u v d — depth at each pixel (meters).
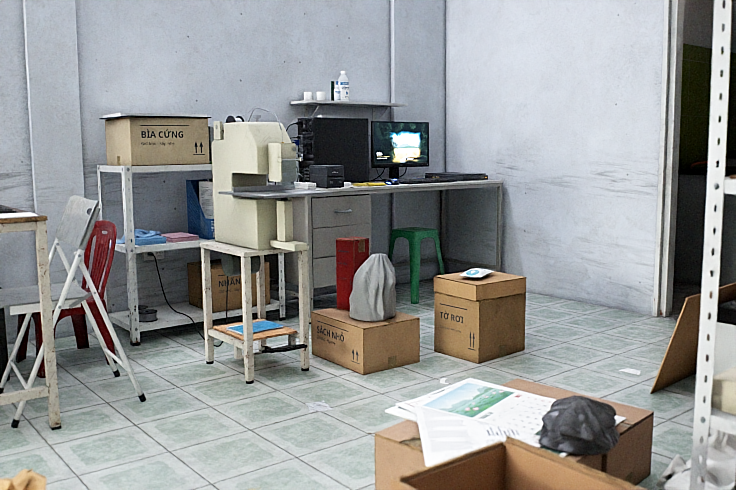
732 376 1.735
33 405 2.812
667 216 4.132
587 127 4.474
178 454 2.361
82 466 2.267
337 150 4.481
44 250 2.483
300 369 3.273
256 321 3.437
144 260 4.084
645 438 2.124
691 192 5.122
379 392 2.957
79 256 2.643
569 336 3.797
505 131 4.985
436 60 5.306
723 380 1.710
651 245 4.207
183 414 2.721
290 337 3.302
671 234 4.151
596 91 4.400
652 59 4.095
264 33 4.454
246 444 2.442
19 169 3.657
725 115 1.601
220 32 4.272
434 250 5.479
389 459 1.986
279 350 3.035
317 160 4.396
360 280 3.266
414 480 1.364
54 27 3.655
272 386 3.041
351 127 4.530
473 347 3.344
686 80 5.240
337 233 4.160
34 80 3.622
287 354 3.513
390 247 4.787
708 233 1.657
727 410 1.706
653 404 2.778
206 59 4.234
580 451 1.838
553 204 4.727
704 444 1.706
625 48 4.221
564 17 4.528
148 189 4.095
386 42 5.052
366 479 2.177
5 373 2.936
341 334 3.290
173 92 4.129
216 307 3.967
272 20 4.479
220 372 3.234
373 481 2.164
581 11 4.428
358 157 4.587
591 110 4.440
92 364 3.358
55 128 3.710
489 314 3.350
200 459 2.323
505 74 4.940
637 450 2.090
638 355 3.436
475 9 5.095
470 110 5.220
